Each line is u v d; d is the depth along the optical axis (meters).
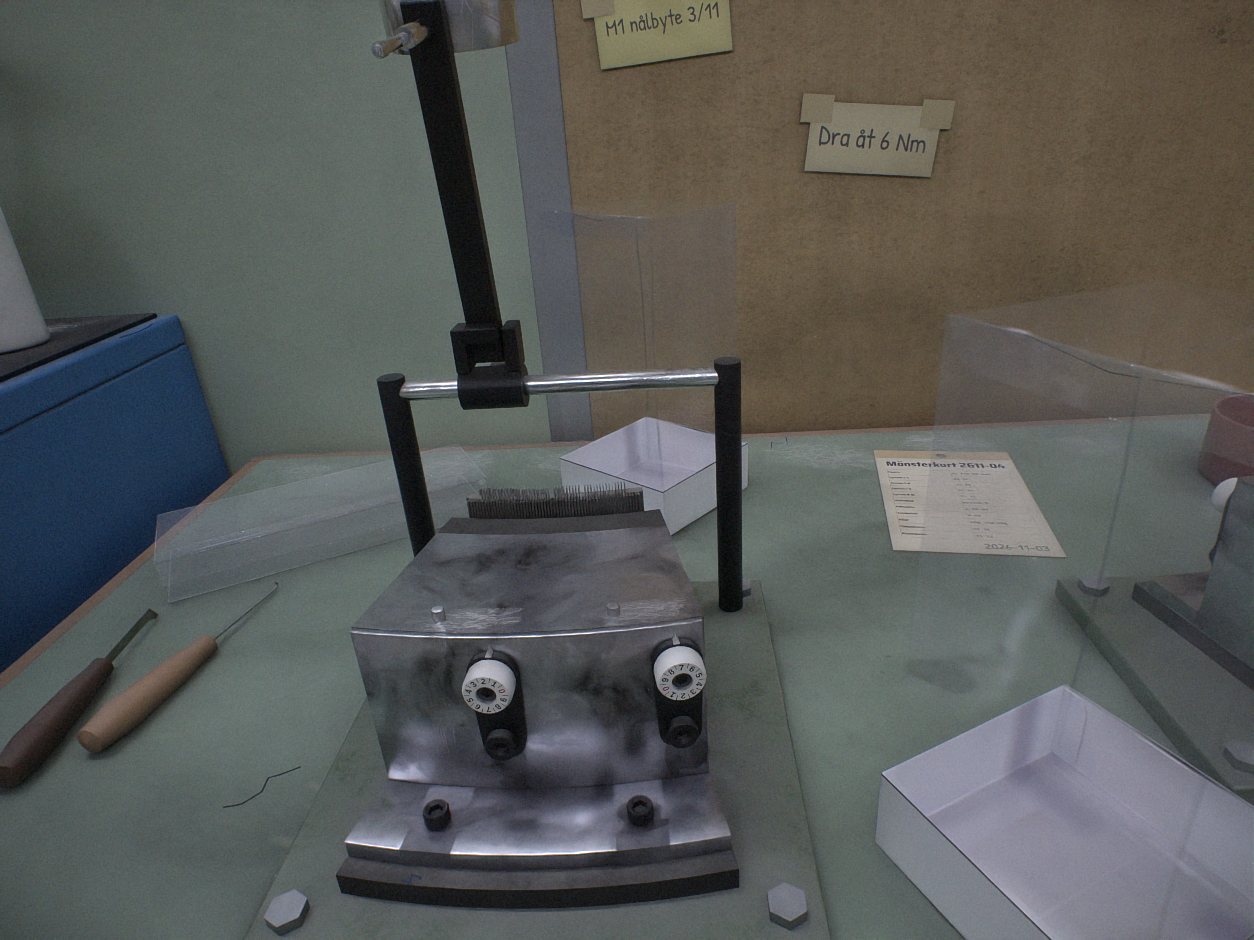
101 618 0.499
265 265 0.670
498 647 0.285
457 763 0.311
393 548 0.558
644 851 0.286
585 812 0.301
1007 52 0.586
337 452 0.731
